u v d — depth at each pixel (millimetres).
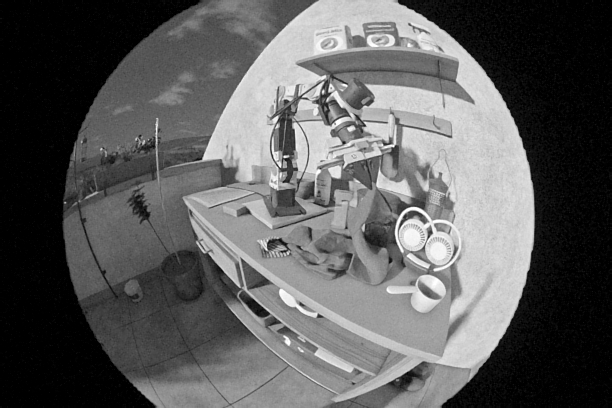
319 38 446
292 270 365
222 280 1170
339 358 344
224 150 1472
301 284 326
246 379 627
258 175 1143
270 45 755
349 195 503
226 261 586
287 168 575
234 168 1416
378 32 299
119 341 407
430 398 263
